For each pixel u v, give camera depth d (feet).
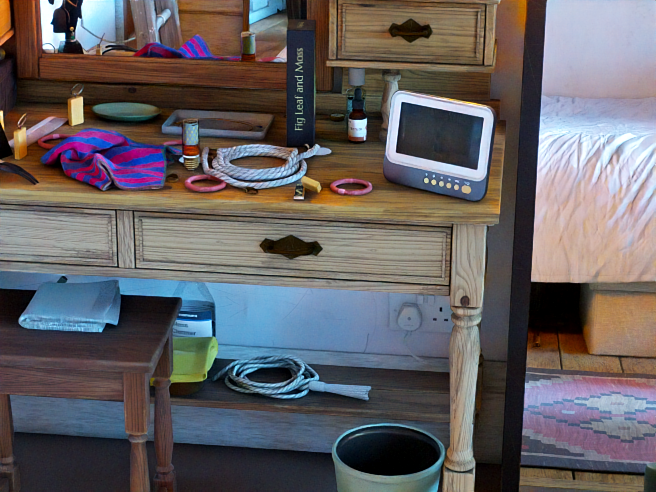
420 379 10.704
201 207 8.932
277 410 10.368
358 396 10.408
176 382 10.415
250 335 11.127
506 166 10.483
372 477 9.672
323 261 9.053
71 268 9.248
